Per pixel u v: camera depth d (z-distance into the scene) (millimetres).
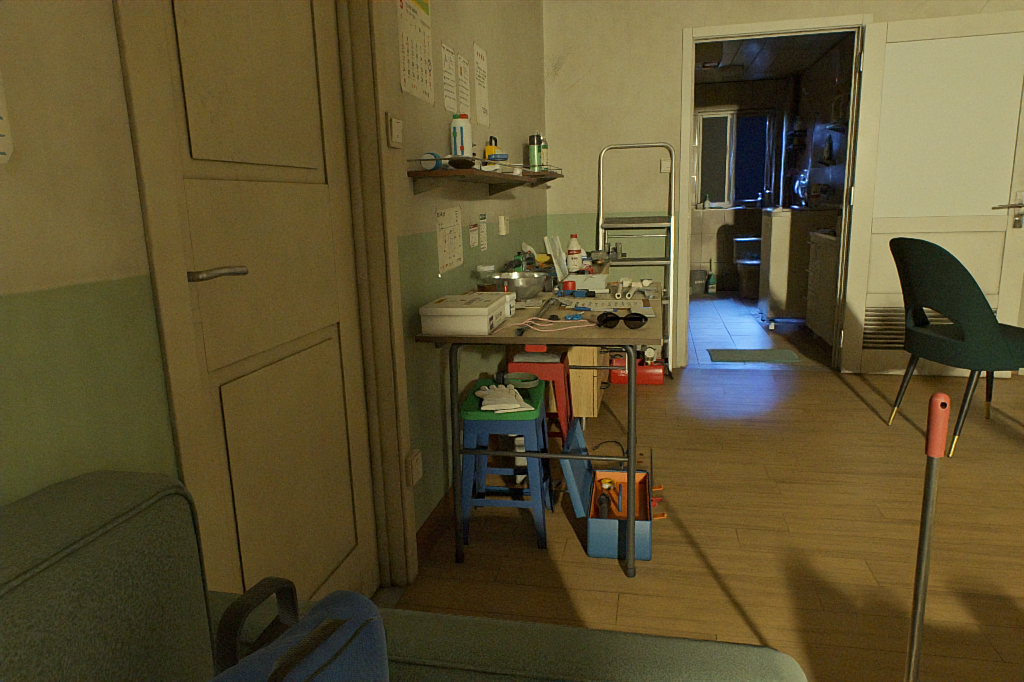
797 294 5505
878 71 3862
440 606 1924
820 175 6434
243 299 1337
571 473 2110
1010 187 3828
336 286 1724
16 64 773
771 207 5722
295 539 1548
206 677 809
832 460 2885
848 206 4114
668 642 824
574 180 4413
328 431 1697
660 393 3951
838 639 1729
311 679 525
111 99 907
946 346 2875
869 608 1854
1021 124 3741
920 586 1107
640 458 2973
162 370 1008
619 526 2119
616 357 4595
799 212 5375
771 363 4571
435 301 2072
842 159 5672
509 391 2223
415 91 2035
